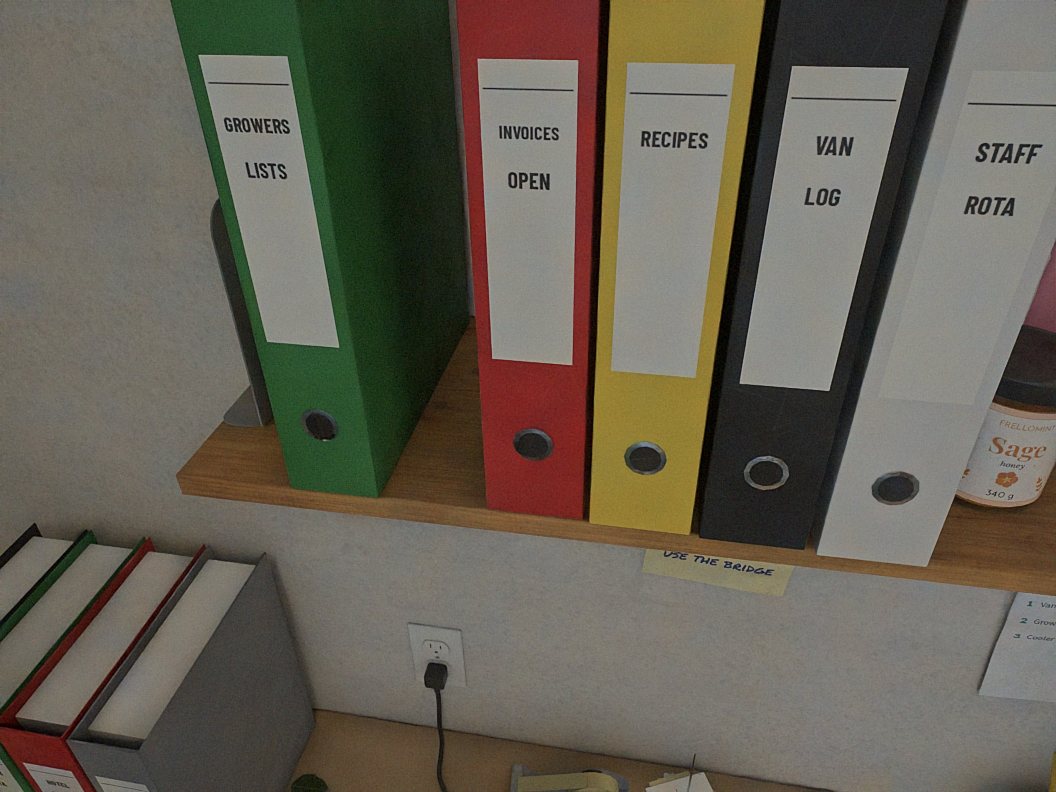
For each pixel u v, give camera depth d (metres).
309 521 0.876
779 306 0.354
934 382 0.359
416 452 0.517
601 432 0.416
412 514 0.482
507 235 0.364
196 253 0.700
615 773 0.960
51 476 0.914
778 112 0.309
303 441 0.462
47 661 0.760
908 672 0.837
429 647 0.955
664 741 0.988
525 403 0.418
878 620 0.802
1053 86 0.284
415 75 0.475
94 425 0.852
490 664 0.964
